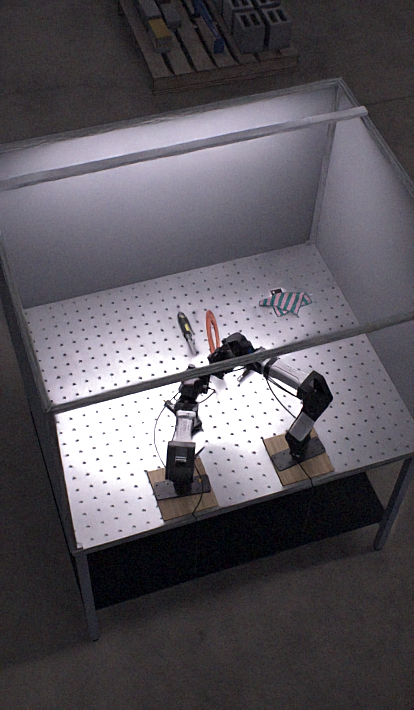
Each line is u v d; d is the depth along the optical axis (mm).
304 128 3617
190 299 3940
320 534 4024
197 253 3970
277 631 3999
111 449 3488
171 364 3732
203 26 6399
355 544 4253
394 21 6719
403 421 3602
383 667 3922
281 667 3908
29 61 6320
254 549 3973
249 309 3916
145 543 3975
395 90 6248
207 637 3974
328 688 3862
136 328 3837
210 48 6253
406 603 4092
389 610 4071
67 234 3632
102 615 4018
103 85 6191
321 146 3723
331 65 6392
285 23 6129
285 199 3893
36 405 2921
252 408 3617
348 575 4162
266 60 6202
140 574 3890
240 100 3379
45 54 6371
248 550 3969
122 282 3954
